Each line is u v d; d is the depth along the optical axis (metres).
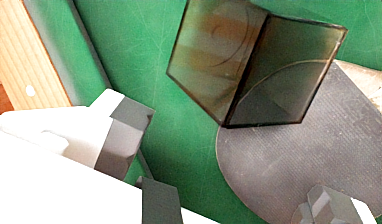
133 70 0.364
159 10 0.332
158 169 0.392
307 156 0.308
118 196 0.050
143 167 0.353
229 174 0.349
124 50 0.361
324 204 0.100
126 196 0.051
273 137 0.316
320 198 0.101
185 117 0.357
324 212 0.095
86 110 0.083
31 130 0.067
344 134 0.288
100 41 0.369
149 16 0.338
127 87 0.374
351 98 0.277
